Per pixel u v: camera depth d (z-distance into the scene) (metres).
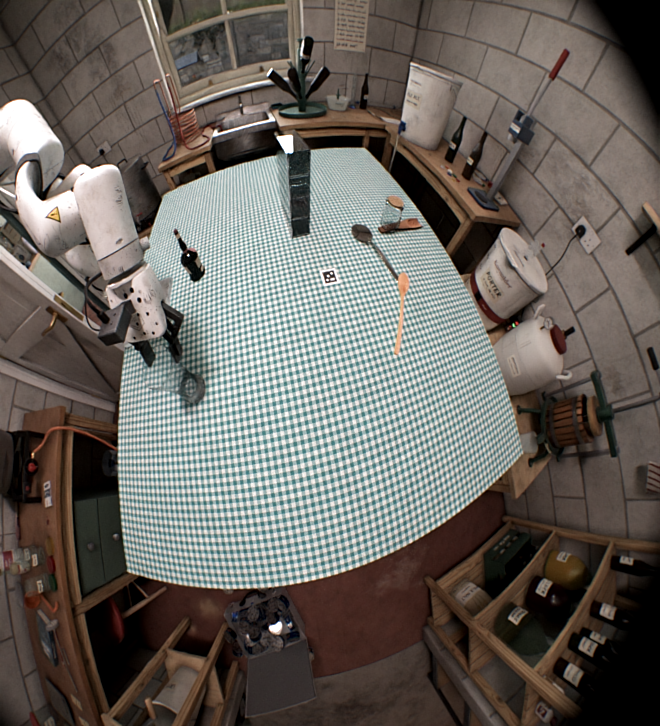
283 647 0.641
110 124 0.880
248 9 0.600
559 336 0.352
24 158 0.086
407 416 0.400
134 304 0.252
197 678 0.383
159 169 0.988
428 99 0.586
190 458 0.414
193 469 0.405
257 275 0.575
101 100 0.700
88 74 0.503
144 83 0.771
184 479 0.397
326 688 0.539
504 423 0.343
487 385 0.388
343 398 0.433
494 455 0.323
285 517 0.358
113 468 0.914
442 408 0.393
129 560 0.318
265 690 0.436
